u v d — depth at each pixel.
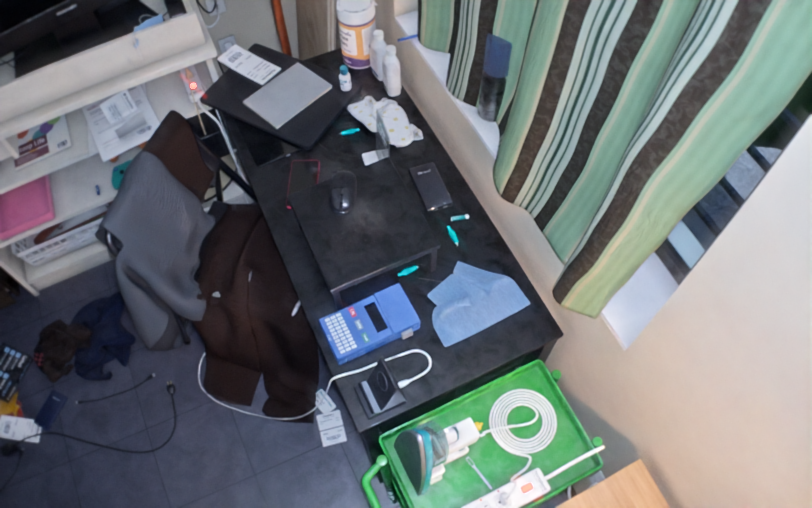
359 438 1.999
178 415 2.024
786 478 0.834
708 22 0.651
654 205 0.904
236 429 2.006
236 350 1.840
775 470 0.854
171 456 1.953
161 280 1.586
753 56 0.629
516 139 1.213
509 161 1.271
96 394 2.052
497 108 1.415
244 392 2.066
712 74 0.689
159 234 1.588
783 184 0.655
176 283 1.647
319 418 2.028
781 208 0.672
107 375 2.072
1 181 1.781
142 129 1.873
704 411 0.990
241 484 1.915
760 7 0.593
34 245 2.237
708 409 0.977
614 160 1.039
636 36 0.870
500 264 1.450
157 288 1.586
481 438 1.271
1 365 2.001
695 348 0.951
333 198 1.351
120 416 2.016
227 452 1.966
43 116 1.615
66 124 1.887
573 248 1.246
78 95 1.649
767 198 0.688
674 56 0.740
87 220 2.262
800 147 0.612
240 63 1.756
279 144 1.618
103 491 1.885
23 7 1.488
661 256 1.263
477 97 1.446
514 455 1.253
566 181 1.206
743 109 0.684
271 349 1.888
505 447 1.257
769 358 0.787
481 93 1.402
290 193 1.535
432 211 1.519
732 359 0.868
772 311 0.750
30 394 2.043
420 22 1.512
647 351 1.102
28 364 2.057
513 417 1.294
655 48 0.857
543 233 1.319
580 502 1.208
